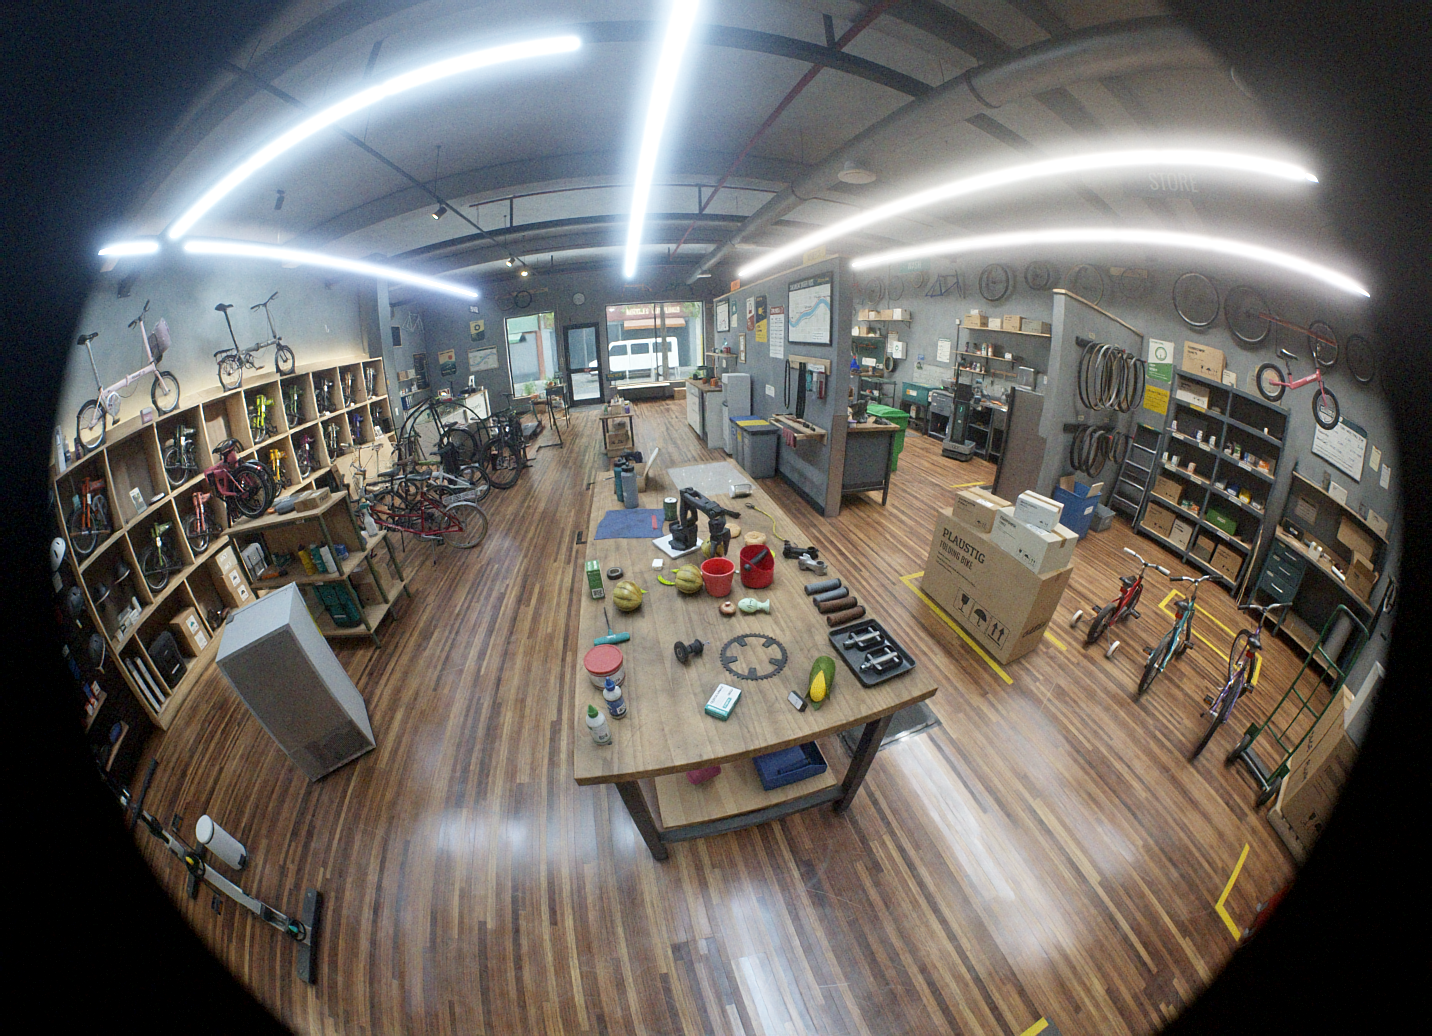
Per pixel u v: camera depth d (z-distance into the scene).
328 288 3.367
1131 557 2.740
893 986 0.584
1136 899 0.451
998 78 0.812
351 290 3.970
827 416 3.455
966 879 0.899
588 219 4.247
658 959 0.749
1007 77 0.769
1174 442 2.711
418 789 1.197
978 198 3.664
